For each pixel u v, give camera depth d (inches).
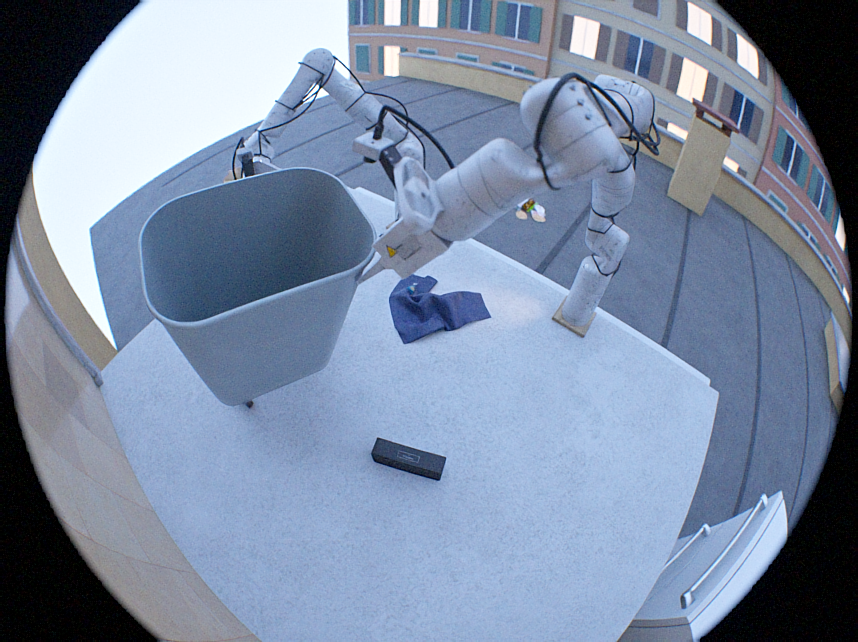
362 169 125.94
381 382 35.37
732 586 15.40
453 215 14.37
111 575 7.56
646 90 16.10
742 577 15.50
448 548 25.20
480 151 13.16
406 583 23.01
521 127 163.87
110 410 29.45
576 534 25.52
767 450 55.53
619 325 41.15
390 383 35.34
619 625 18.36
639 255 101.19
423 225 13.39
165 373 33.92
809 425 55.69
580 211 114.28
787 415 60.90
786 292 98.19
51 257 38.86
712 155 103.79
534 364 37.22
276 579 21.94
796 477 45.51
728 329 82.69
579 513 26.82
